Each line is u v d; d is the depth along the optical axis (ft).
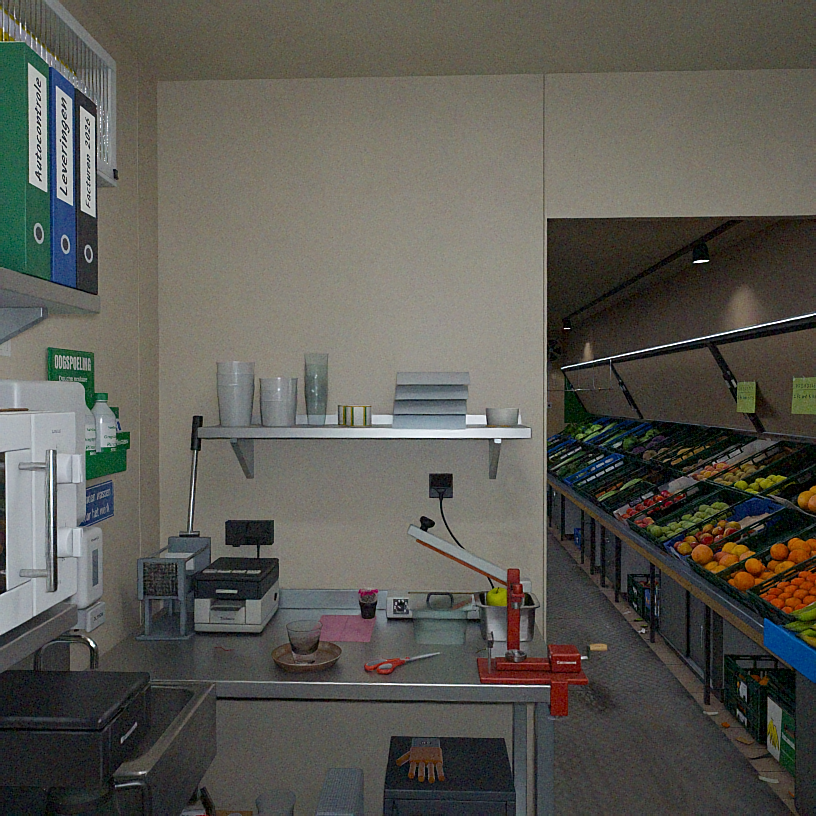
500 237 7.475
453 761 6.884
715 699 12.222
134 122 7.026
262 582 6.746
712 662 12.101
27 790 3.944
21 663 4.983
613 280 20.821
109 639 6.477
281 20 6.371
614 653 14.406
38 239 3.434
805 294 12.779
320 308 7.563
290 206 7.561
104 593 6.379
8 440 2.803
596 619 16.592
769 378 15.342
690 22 6.414
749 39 6.722
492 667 5.786
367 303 7.542
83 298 3.892
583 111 7.421
